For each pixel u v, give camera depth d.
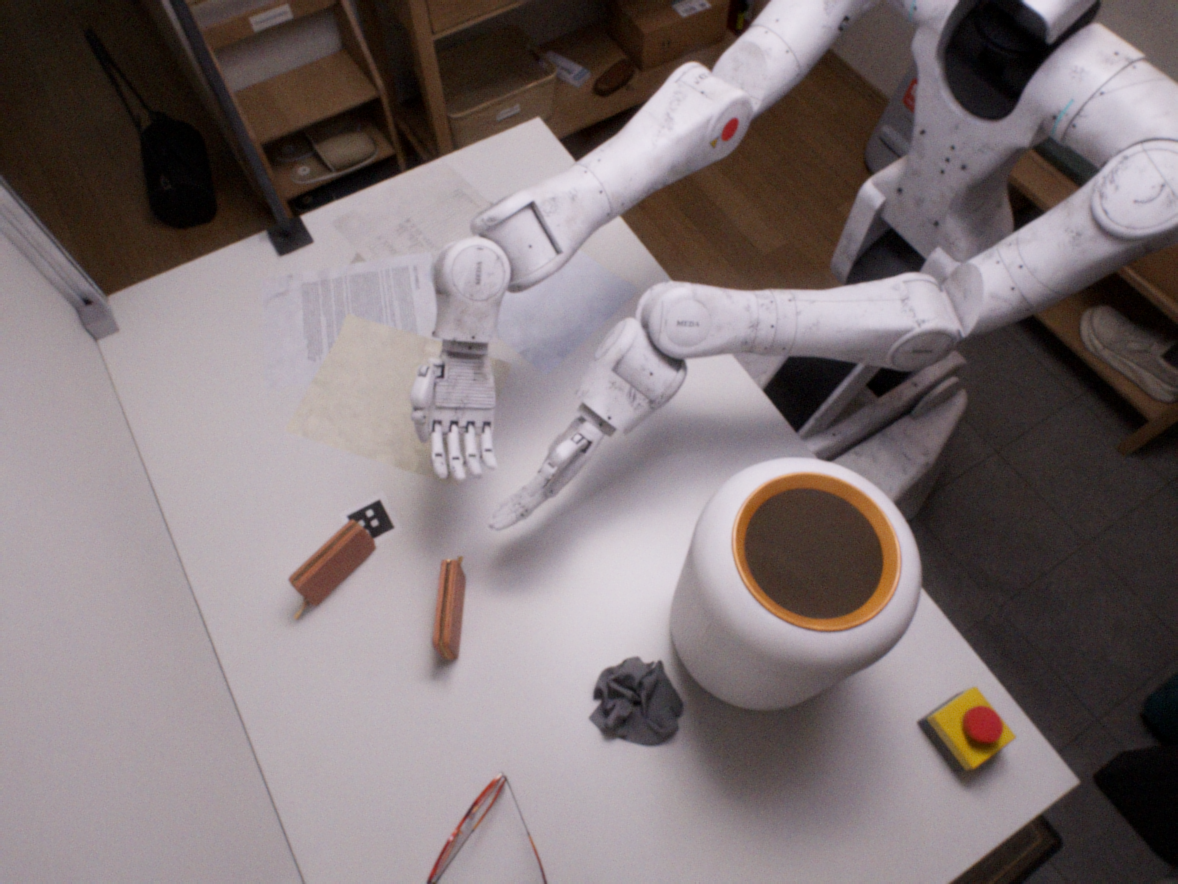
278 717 0.961
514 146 1.393
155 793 0.662
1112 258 0.808
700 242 2.315
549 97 2.186
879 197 1.140
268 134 1.917
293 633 1.007
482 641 1.001
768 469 0.771
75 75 2.655
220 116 2.054
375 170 2.337
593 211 0.904
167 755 0.720
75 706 0.610
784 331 0.908
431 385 0.875
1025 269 0.859
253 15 1.829
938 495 1.950
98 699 0.651
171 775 0.707
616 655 0.993
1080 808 1.632
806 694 0.821
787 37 0.944
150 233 2.342
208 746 0.822
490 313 0.871
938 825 0.904
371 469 1.111
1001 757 0.936
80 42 2.730
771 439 1.129
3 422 0.747
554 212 0.880
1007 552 1.883
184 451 1.125
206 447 1.128
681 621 0.878
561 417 1.147
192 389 1.171
